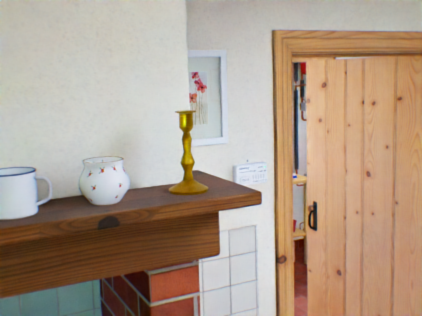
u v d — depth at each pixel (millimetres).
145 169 1204
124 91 1162
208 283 1811
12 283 1043
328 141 3006
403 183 2564
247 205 1125
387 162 2640
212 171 1779
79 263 1099
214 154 1776
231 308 1865
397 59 2526
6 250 1031
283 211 1903
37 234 936
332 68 2921
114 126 1161
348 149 2871
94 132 1143
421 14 2123
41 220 953
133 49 1161
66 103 1110
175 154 1233
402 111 2528
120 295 1441
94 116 1139
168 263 1190
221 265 1826
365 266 2842
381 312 2771
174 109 1220
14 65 1056
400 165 2570
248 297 1891
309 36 1869
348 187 2899
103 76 1138
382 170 2673
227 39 1750
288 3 1839
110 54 1140
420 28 2129
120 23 1142
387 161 2639
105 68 1138
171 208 1046
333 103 2941
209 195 1112
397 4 2061
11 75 1056
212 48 1729
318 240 3166
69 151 1123
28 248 1049
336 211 3002
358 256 2881
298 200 5949
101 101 1142
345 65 2832
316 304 3240
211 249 1235
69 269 1091
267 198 1890
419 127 2451
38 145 1094
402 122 2535
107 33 1132
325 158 3042
